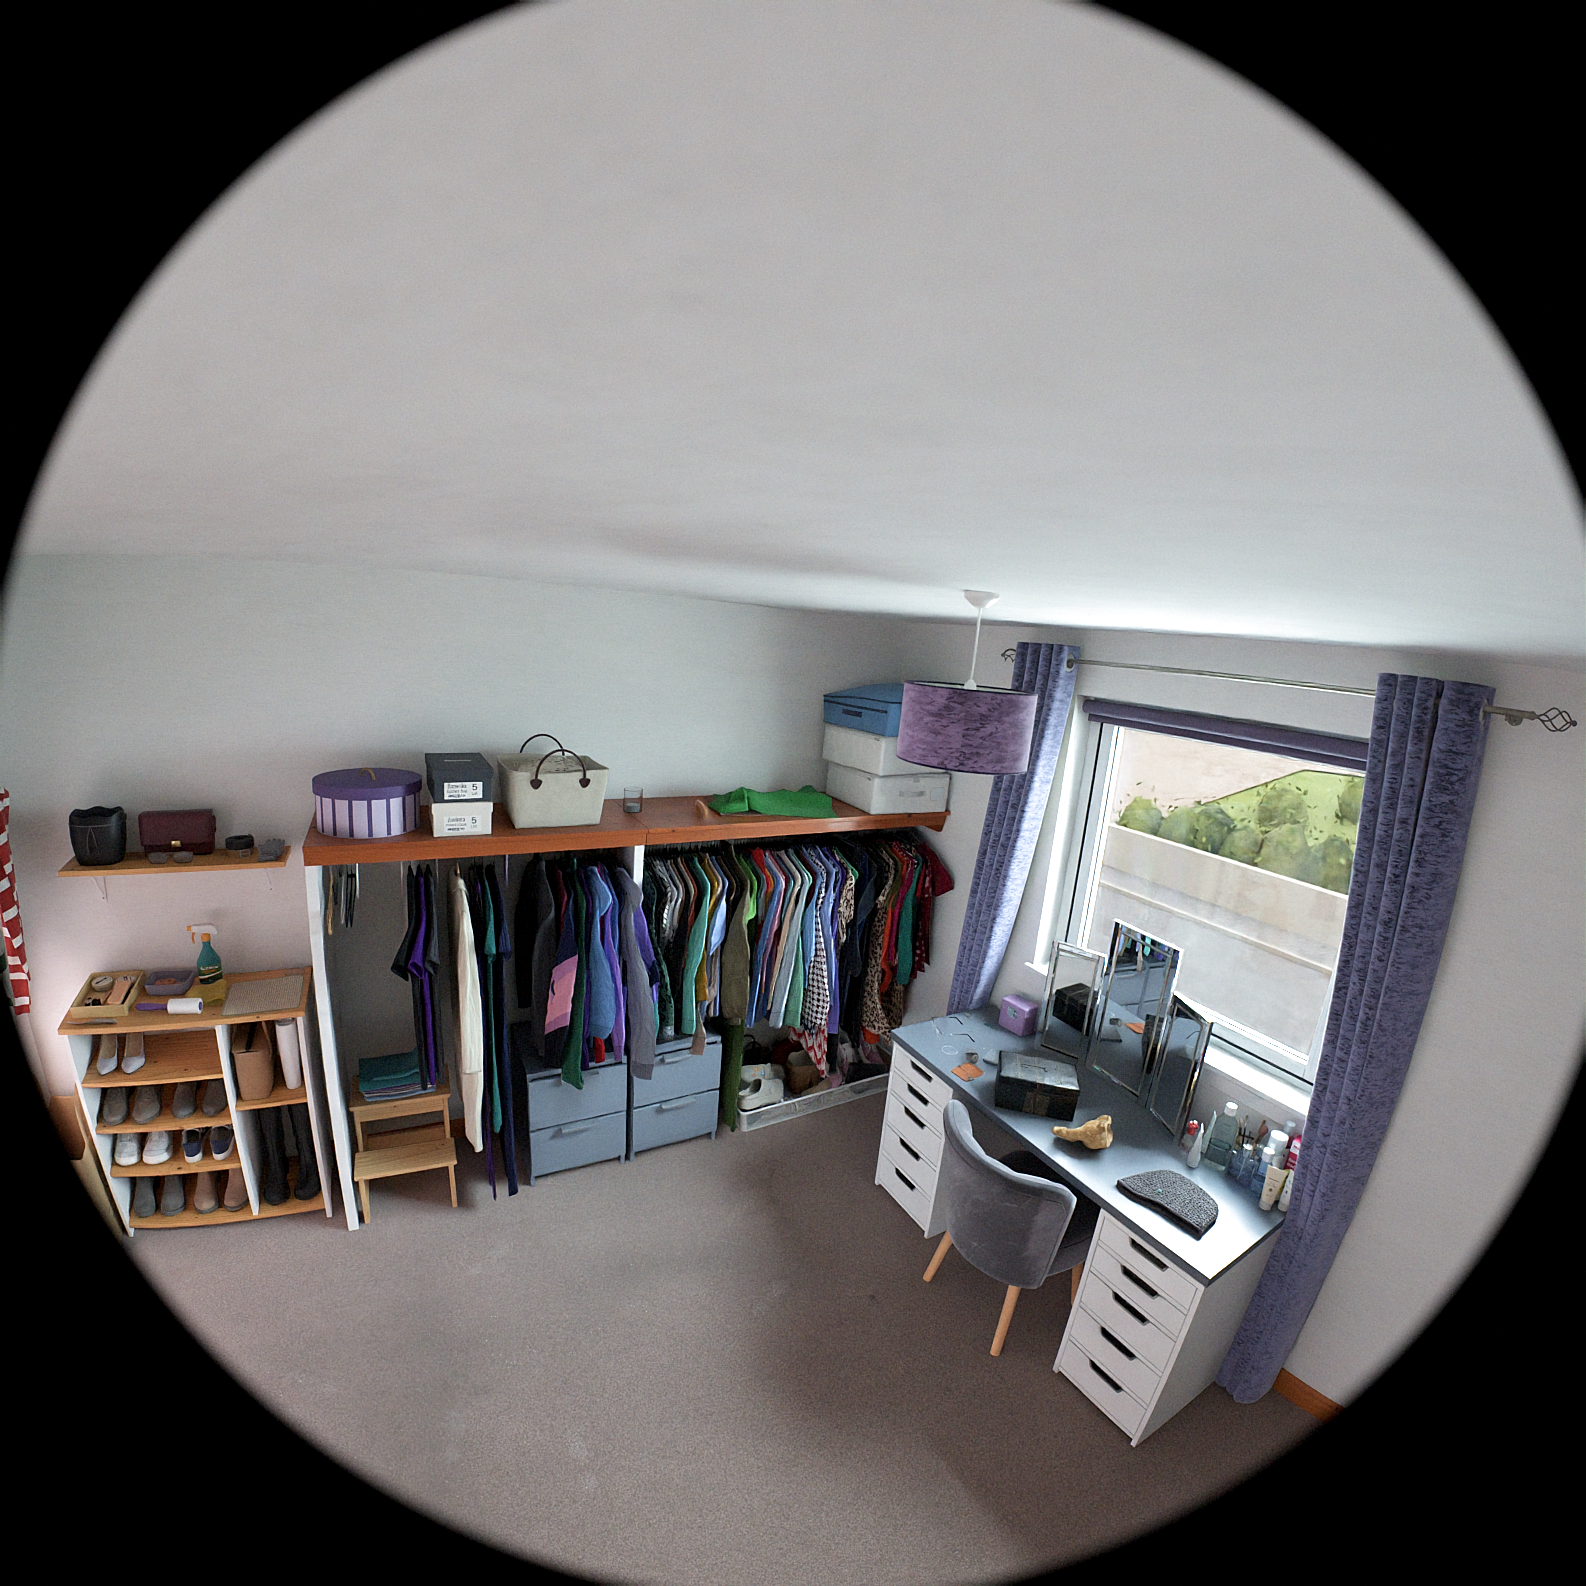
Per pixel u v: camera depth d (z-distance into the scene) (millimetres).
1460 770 1590
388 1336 2015
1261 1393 1949
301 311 328
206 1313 1874
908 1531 1604
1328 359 291
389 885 2696
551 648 2831
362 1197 2434
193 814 2233
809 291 302
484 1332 2103
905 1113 2822
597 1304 2280
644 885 2788
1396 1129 1803
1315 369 304
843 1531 1600
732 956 2882
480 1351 2032
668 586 2456
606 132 197
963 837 3367
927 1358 2182
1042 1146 2239
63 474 684
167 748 2220
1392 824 1719
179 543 1686
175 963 2344
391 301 322
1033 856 3005
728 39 155
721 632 3183
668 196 234
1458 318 220
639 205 240
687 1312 2293
